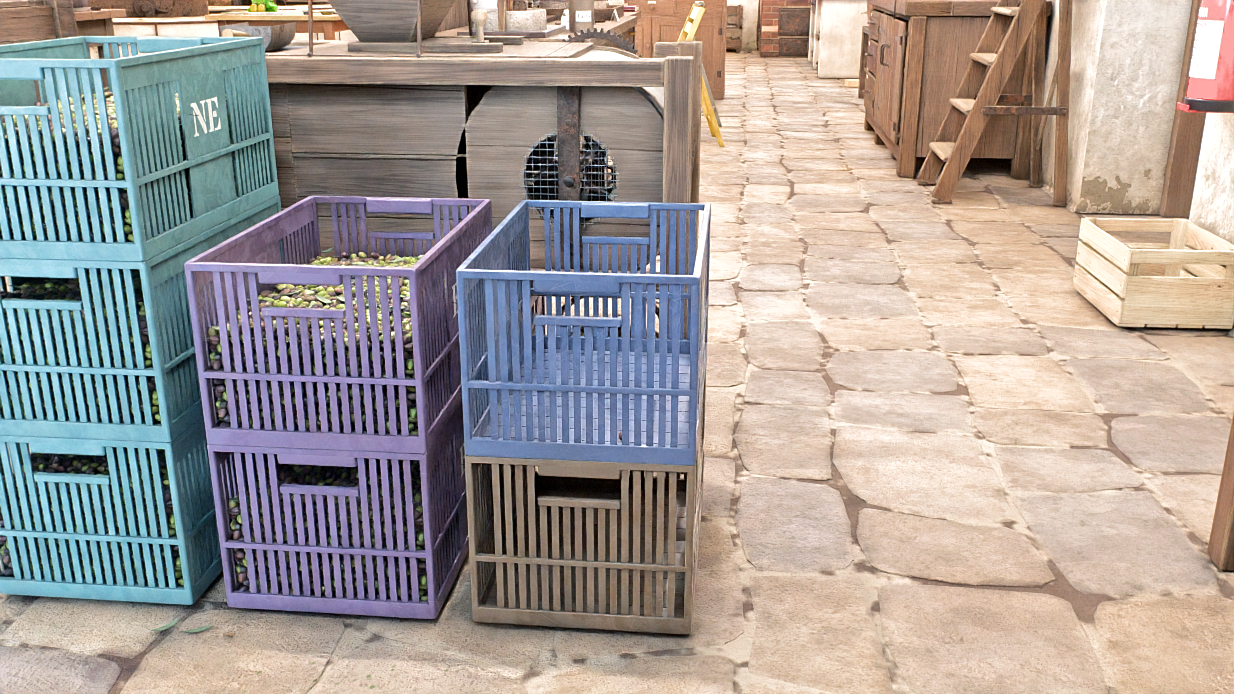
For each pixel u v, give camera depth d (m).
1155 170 4.849
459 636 1.843
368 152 2.322
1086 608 1.926
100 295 1.747
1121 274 3.334
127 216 1.704
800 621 1.886
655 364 2.156
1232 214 3.393
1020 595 1.960
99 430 1.817
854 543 2.142
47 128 1.666
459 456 1.998
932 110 5.662
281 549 1.852
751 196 5.303
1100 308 3.503
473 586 1.835
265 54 2.280
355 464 1.788
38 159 1.683
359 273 1.681
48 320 1.770
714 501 2.302
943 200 5.123
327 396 1.773
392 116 2.292
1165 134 4.797
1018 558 2.078
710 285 3.840
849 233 4.582
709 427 2.671
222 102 1.961
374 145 2.316
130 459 1.833
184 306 1.849
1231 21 3.181
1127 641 1.826
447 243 1.849
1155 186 4.870
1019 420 2.705
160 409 1.793
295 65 2.232
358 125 2.306
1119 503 2.290
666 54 2.585
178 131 1.813
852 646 1.817
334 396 1.756
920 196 5.299
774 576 2.024
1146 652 1.797
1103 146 4.841
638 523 1.770
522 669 1.761
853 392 2.887
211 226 1.929
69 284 1.948
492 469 1.767
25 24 4.341
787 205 5.127
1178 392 2.881
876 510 2.263
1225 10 3.179
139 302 1.856
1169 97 4.746
